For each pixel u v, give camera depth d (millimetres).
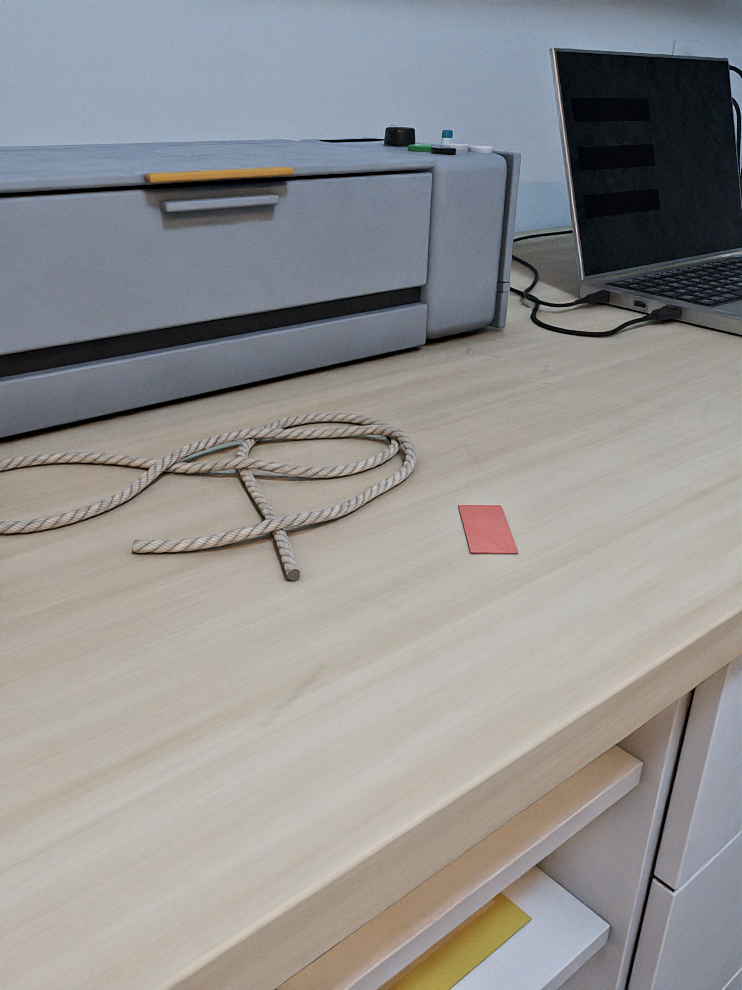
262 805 267
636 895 530
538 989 512
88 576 383
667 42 1365
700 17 1397
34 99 806
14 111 798
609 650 344
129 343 550
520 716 307
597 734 324
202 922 230
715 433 560
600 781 483
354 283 638
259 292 587
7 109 794
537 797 309
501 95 1178
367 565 398
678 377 665
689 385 648
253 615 359
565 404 603
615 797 488
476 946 536
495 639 349
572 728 309
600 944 552
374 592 378
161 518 435
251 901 236
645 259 946
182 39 875
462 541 421
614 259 913
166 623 353
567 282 965
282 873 244
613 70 898
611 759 498
